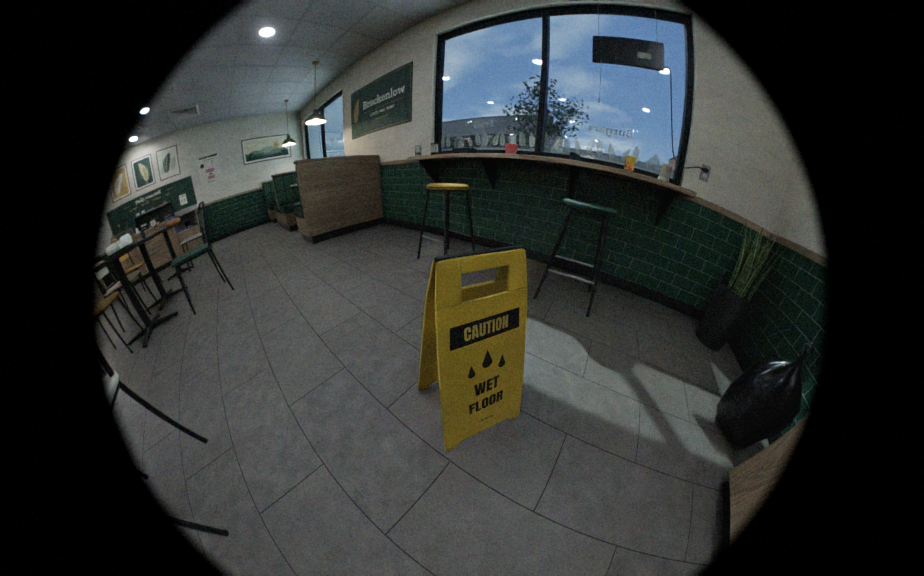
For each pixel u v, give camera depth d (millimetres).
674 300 1275
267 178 3513
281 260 1850
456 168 1989
